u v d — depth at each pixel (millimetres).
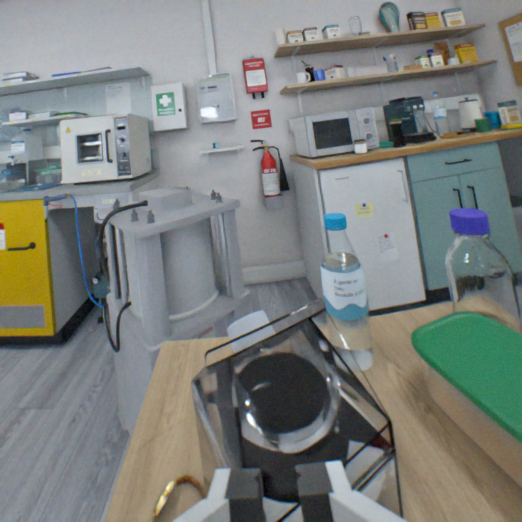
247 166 2032
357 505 54
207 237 978
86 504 670
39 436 871
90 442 845
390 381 308
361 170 1427
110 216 944
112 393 1044
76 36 2263
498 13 1819
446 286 1299
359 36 1901
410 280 1317
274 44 2182
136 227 800
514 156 1760
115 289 995
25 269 1368
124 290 969
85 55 2230
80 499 682
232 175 2025
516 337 275
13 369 1195
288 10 2228
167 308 777
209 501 61
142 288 775
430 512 186
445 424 247
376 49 2145
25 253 1383
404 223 1369
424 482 205
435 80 2083
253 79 2103
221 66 2168
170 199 983
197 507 59
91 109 2143
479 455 216
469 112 1666
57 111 2049
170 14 2260
